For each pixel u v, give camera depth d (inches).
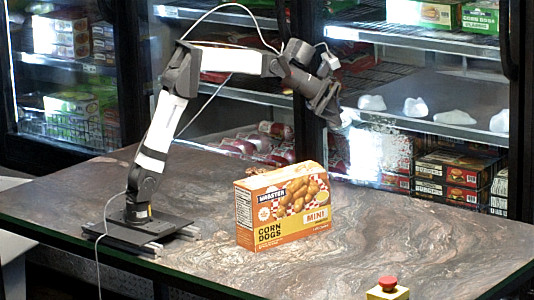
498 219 122.90
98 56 183.88
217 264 115.12
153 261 116.42
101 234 120.13
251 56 122.03
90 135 187.87
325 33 153.87
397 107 154.66
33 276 191.61
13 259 162.26
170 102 118.90
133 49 168.98
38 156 189.48
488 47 139.07
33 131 199.17
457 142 139.43
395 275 110.84
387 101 157.53
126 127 174.35
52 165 187.78
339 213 126.67
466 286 107.71
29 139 189.55
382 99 155.60
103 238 121.28
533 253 114.01
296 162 155.22
